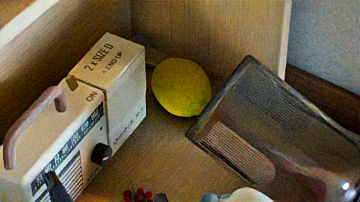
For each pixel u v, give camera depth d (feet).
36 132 4.166
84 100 4.292
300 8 4.652
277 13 4.503
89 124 4.307
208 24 4.806
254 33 4.662
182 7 4.841
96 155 4.419
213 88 4.958
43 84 4.684
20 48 4.410
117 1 4.936
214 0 4.686
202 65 5.007
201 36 4.885
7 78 4.421
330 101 4.842
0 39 2.823
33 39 4.466
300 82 4.883
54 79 4.746
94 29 4.863
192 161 4.635
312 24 4.668
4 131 4.572
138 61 4.523
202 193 4.506
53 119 4.216
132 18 5.104
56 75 4.747
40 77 4.639
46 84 4.706
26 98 4.613
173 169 4.602
